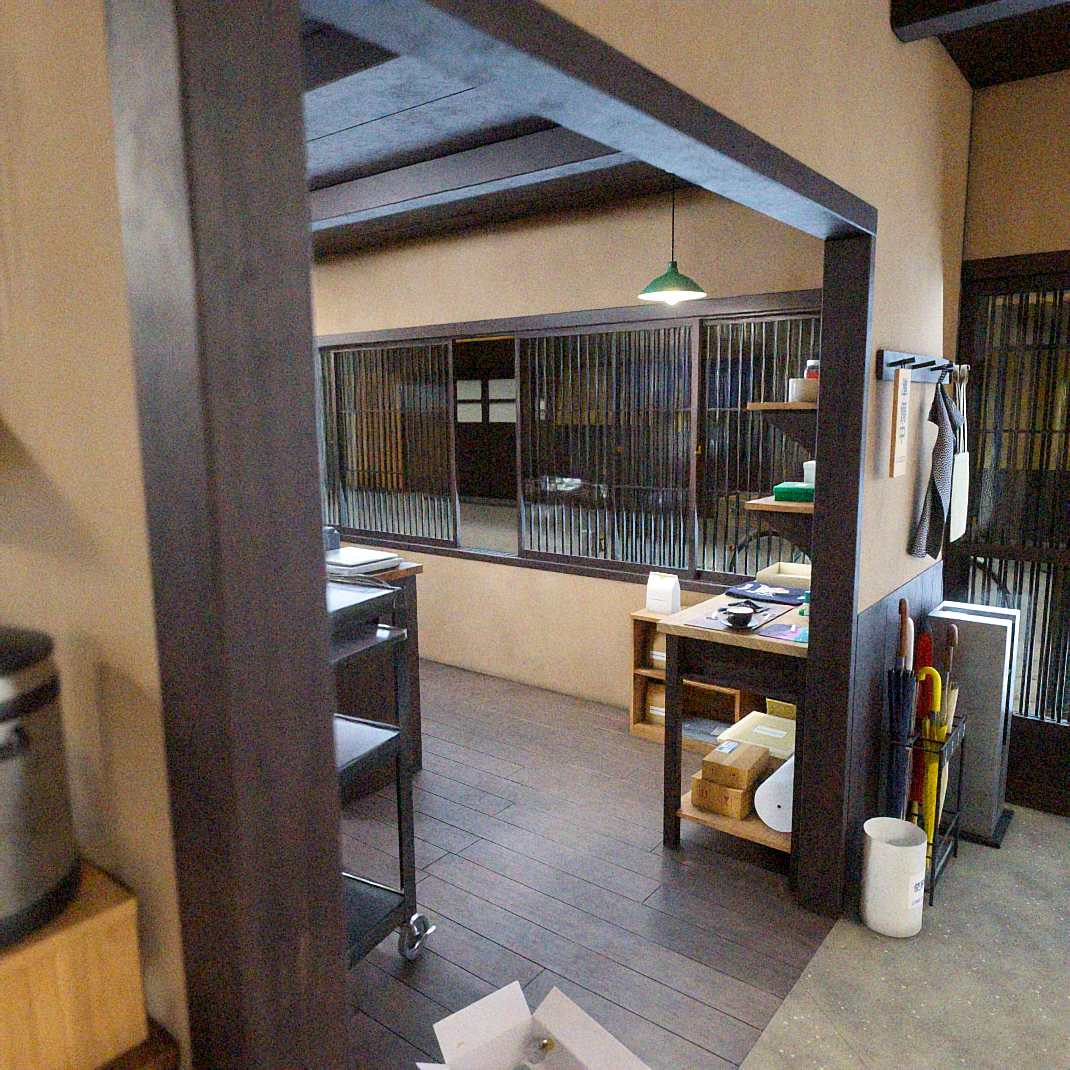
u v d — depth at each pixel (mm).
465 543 9298
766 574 3271
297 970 863
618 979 2211
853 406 2232
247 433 763
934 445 2703
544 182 3508
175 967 917
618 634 4135
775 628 2652
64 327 884
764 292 3460
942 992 2149
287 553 809
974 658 2819
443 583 4851
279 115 761
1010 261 2904
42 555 995
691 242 3630
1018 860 2761
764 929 2414
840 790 2391
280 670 814
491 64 1056
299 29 769
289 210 778
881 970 2234
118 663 908
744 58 1501
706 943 2354
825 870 2451
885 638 2603
